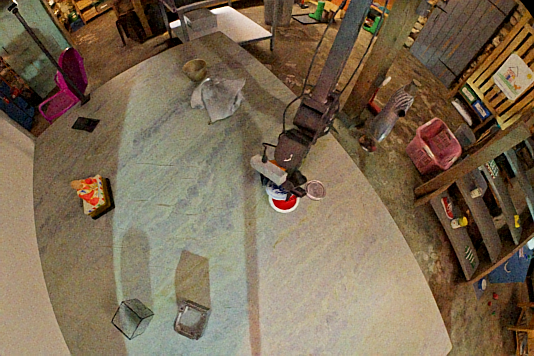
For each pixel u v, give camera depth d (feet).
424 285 1.713
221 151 2.073
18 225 1.535
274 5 4.598
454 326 3.966
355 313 1.669
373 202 1.944
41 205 1.923
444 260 4.513
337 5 8.157
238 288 1.736
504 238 3.434
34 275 1.538
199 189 1.965
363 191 1.974
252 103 2.250
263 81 2.361
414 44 6.683
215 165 2.031
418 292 1.697
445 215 4.209
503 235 3.679
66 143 2.169
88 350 1.507
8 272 1.161
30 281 1.438
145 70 2.495
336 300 1.705
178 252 1.809
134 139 2.133
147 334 1.603
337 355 1.567
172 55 2.578
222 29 5.930
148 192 1.958
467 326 3.915
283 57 6.412
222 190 1.962
